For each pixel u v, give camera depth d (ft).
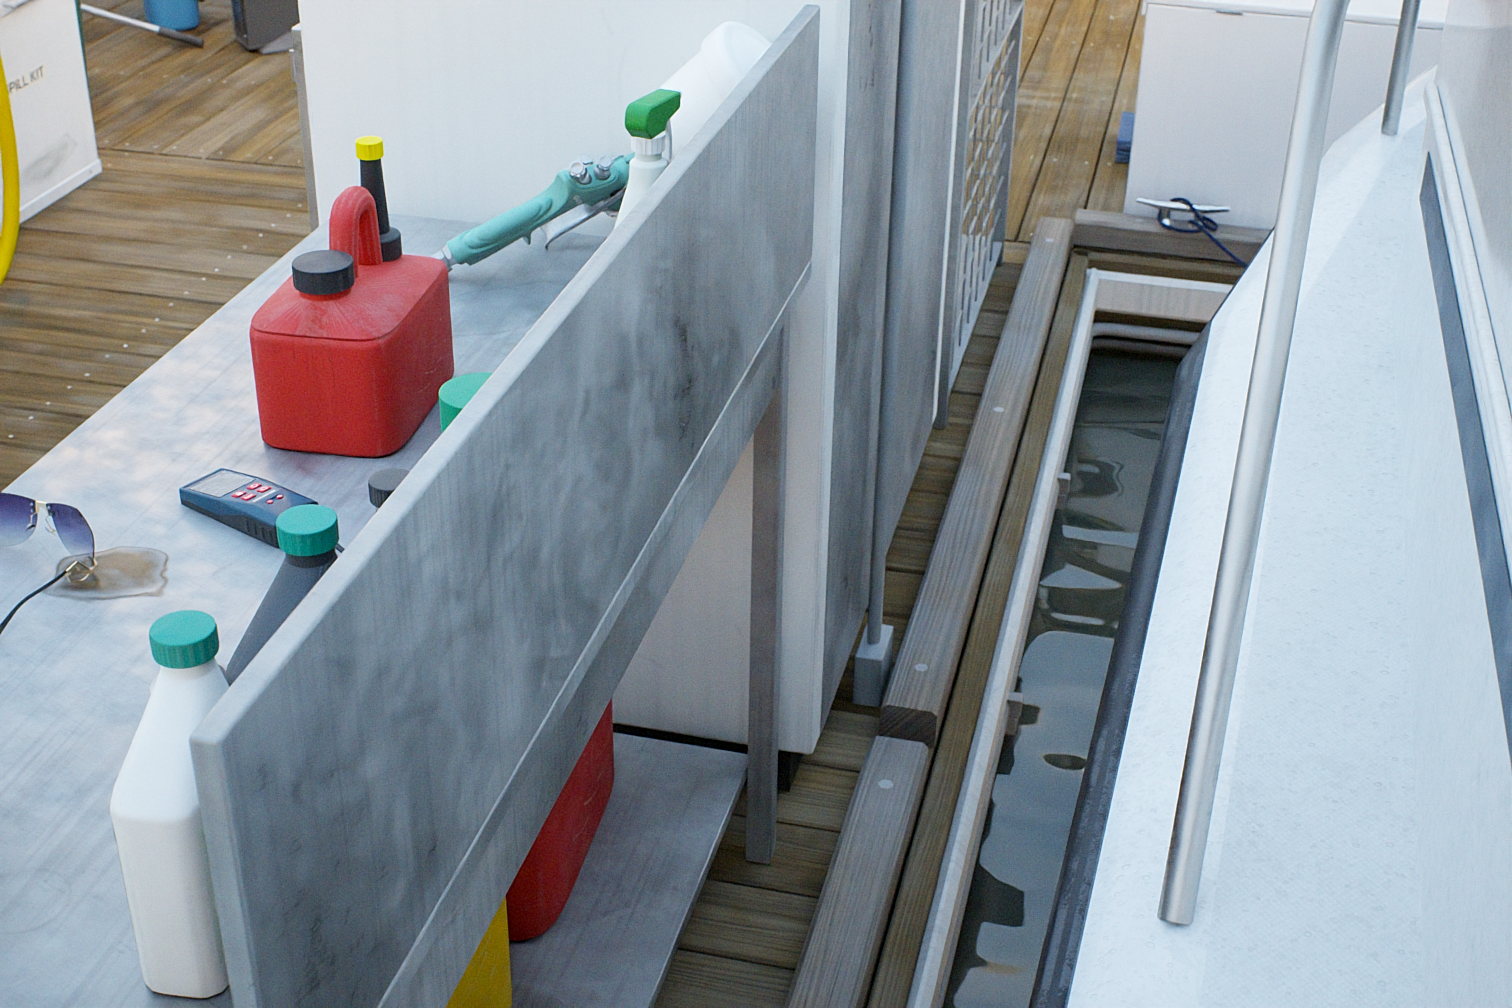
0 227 15.115
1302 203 4.543
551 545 4.642
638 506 5.385
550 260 7.355
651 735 9.214
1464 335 4.943
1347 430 6.087
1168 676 5.145
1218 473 5.905
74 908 4.146
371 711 3.664
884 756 9.056
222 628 5.113
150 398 6.288
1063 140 17.527
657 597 6.063
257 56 19.478
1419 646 5.014
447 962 4.535
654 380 5.372
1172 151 15.029
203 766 3.086
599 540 5.045
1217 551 5.575
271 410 5.916
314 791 3.448
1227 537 4.484
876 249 8.720
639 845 8.010
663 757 8.538
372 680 3.648
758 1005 7.944
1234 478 4.516
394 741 3.801
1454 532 4.695
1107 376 15.936
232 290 14.263
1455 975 3.887
